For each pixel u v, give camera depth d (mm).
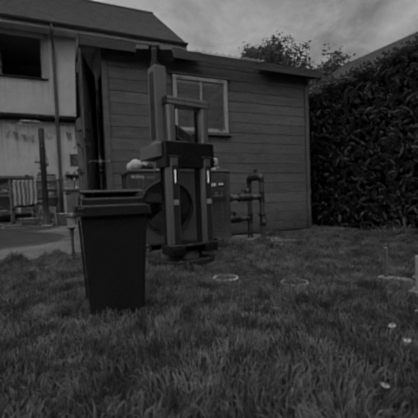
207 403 685
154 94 2173
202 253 2428
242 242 3113
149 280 1767
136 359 958
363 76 4193
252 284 1617
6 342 1022
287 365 832
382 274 1830
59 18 10171
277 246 2877
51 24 9496
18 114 9485
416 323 1148
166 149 2145
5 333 1160
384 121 3980
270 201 4157
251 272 1917
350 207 4531
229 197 3215
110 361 900
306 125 4333
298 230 4085
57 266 2316
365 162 4281
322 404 706
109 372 860
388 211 4071
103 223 1259
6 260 2607
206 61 3643
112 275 1294
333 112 4802
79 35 3119
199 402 744
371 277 1746
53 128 10039
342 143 4606
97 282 1273
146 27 12053
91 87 3674
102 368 863
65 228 6273
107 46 3231
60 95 10092
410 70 3655
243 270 1983
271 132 4140
